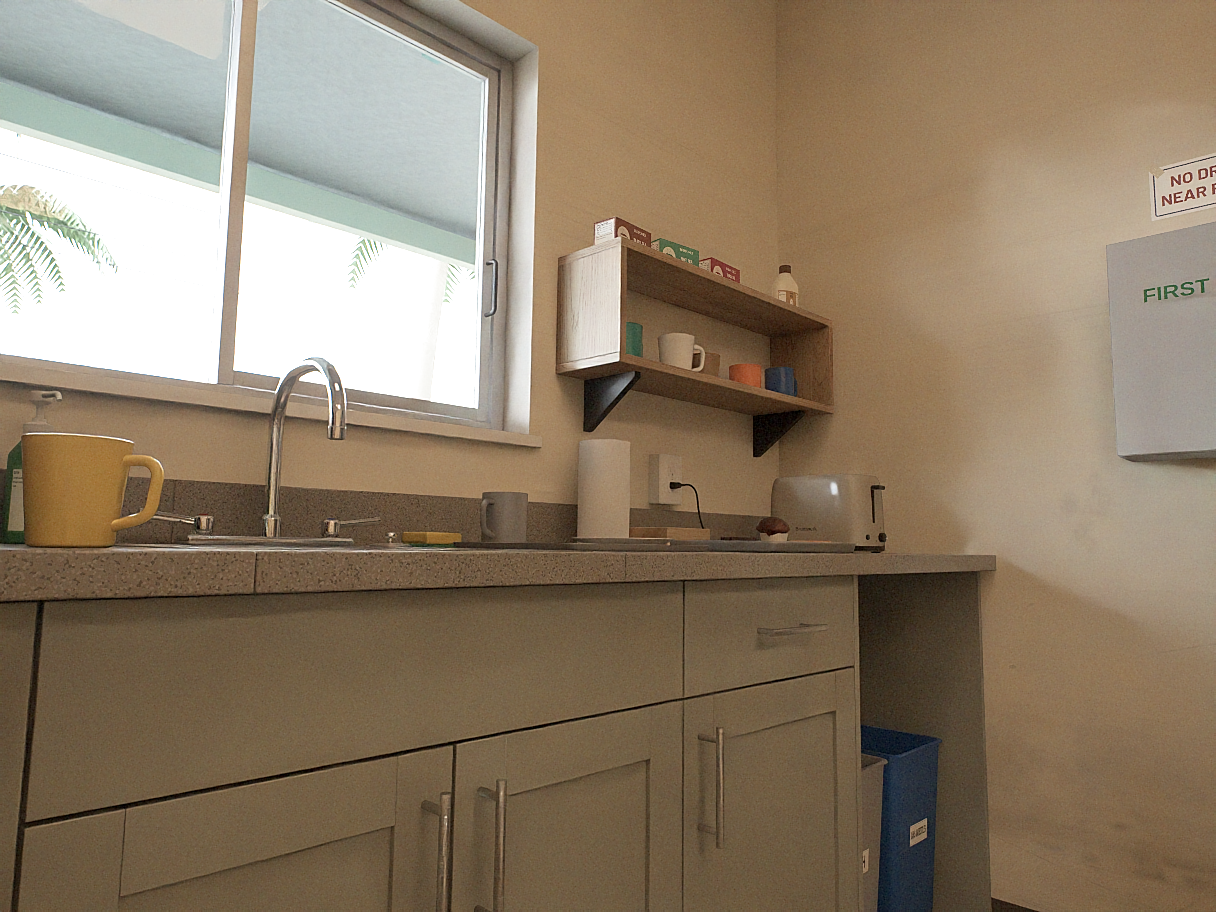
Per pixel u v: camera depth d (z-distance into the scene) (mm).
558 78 1918
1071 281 1953
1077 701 1868
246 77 1489
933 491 2141
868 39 2392
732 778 1282
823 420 2386
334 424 1145
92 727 670
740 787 1295
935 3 2256
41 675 647
